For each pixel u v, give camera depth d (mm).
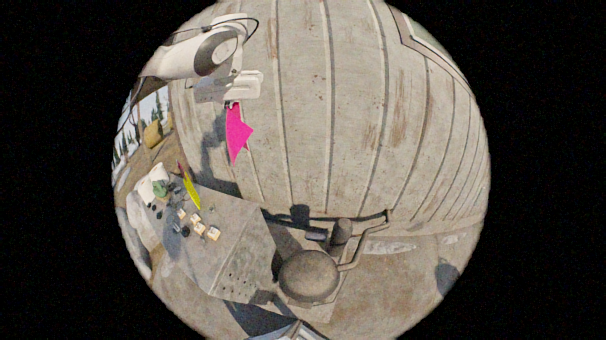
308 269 419
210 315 381
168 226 291
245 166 912
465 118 242
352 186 772
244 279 320
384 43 293
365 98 490
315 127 635
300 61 462
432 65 223
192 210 364
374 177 697
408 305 362
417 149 530
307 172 801
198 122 804
